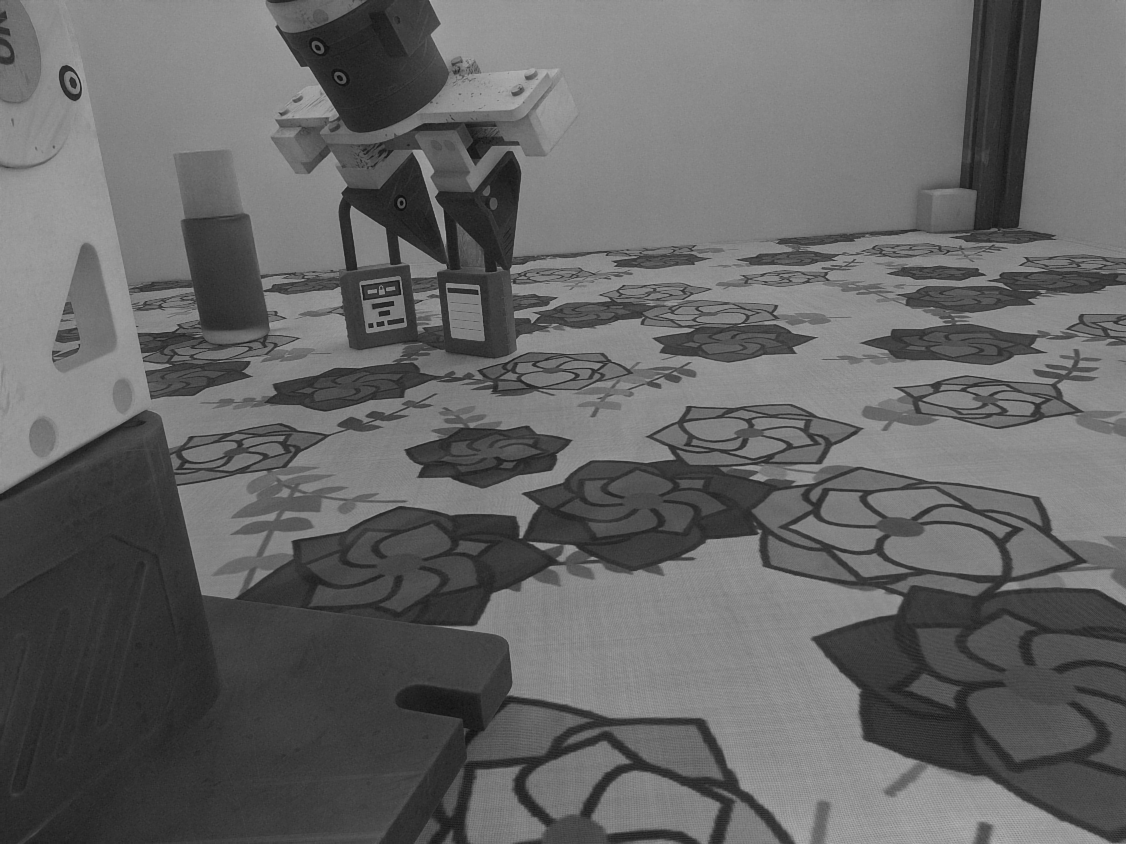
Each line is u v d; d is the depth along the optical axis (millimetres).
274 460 330
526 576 231
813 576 221
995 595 207
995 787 149
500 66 772
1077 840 137
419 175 446
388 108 375
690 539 245
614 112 786
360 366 460
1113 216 656
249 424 375
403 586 230
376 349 495
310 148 437
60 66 139
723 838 142
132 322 159
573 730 170
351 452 333
